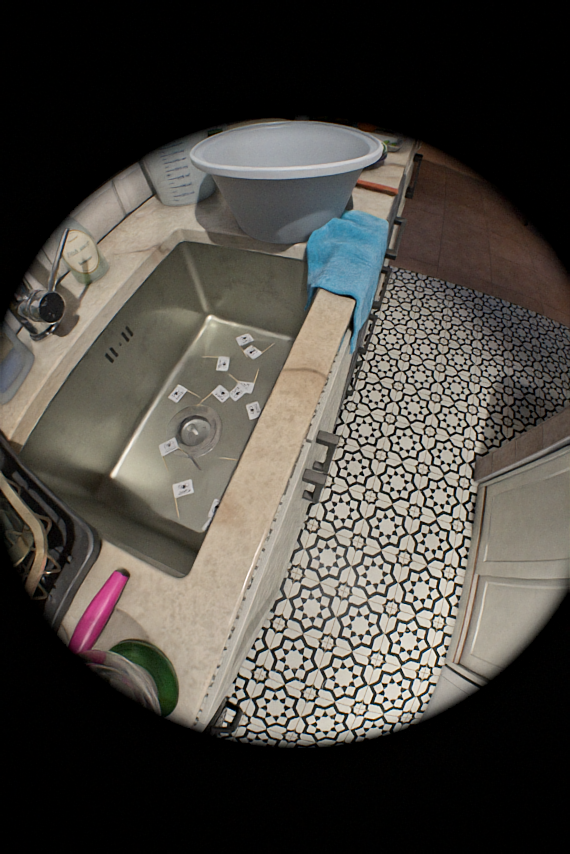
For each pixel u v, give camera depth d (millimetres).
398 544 1112
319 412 364
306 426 292
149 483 498
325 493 1203
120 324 424
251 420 547
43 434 349
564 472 718
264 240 417
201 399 569
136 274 414
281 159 438
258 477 270
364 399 1386
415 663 930
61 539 243
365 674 923
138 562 240
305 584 1061
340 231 406
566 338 1558
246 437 532
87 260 366
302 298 519
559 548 639
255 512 257
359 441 1297
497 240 1984
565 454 729
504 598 812
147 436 536
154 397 562
